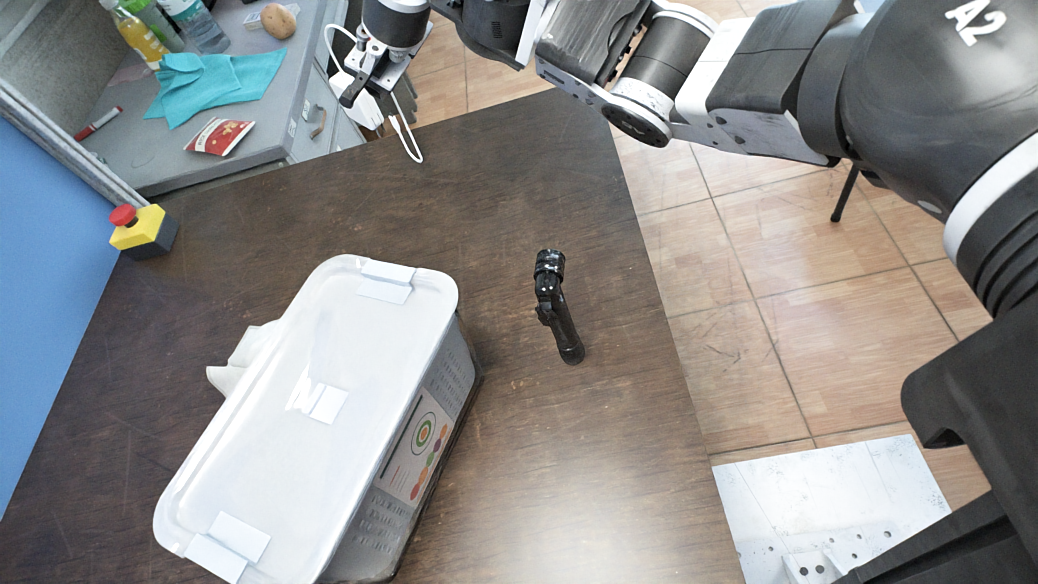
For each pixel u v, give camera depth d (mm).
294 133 1199
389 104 2285
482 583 501
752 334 1432
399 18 442
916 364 1284
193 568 585
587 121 820
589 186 744
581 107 841
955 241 198
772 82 272
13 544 665
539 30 384
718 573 457
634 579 471
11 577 639
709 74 327
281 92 1263
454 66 2537
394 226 803
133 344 810
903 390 239
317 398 484
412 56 515
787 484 791
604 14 365
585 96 406
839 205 1503
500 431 579
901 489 750
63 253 851
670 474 510
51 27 1478
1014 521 182
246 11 1590
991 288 189
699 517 484
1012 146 172
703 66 334
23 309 774
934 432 220
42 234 825
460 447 581
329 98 1476
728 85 300
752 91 280
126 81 1527
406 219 804
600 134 796
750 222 1627
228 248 878
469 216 773
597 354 600
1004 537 255
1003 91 174
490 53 423
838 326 1383
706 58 334
